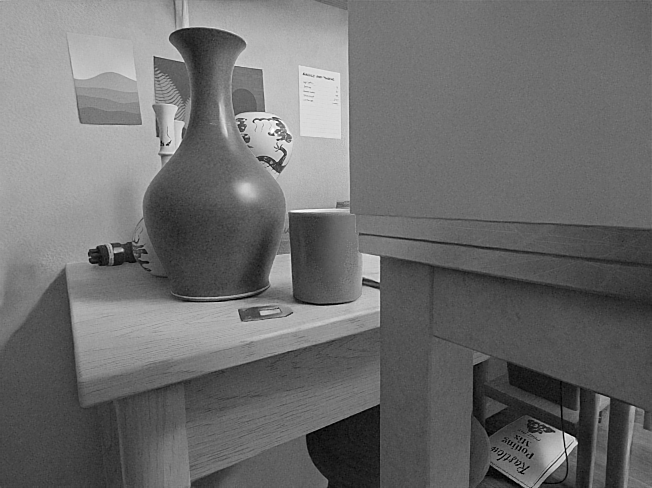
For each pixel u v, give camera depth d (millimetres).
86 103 693
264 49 869
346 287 405
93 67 694
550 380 1207
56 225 687
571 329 165
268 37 871
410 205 209
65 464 730
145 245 526
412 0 196
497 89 165
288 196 937
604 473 1188
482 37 168
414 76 199
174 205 391
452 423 248
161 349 297
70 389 723
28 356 682
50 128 669
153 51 746
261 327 342
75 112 687
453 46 180
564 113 145
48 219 680
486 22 166
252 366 356
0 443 672
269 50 876
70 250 702
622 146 132
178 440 316
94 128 705
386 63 214
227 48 428
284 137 605
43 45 653
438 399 237
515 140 161
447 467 249
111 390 262
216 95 434
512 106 160
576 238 150
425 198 201
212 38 414
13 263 659
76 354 293
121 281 537
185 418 318
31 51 646
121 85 720
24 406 686
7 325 662
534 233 163
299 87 925
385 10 211
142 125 748
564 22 142
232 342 310
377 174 227
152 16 740
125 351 294
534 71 152
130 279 549
